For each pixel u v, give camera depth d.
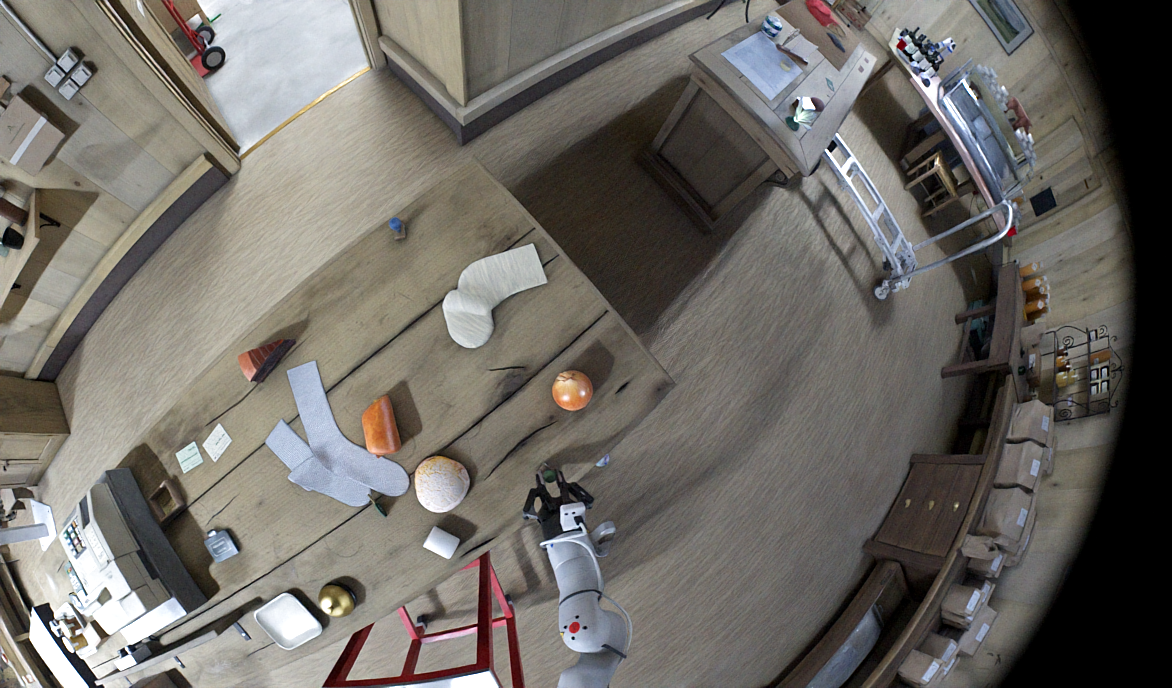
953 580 0.627
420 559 0.692
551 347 0.814
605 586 1.444
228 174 1.916
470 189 0.902
